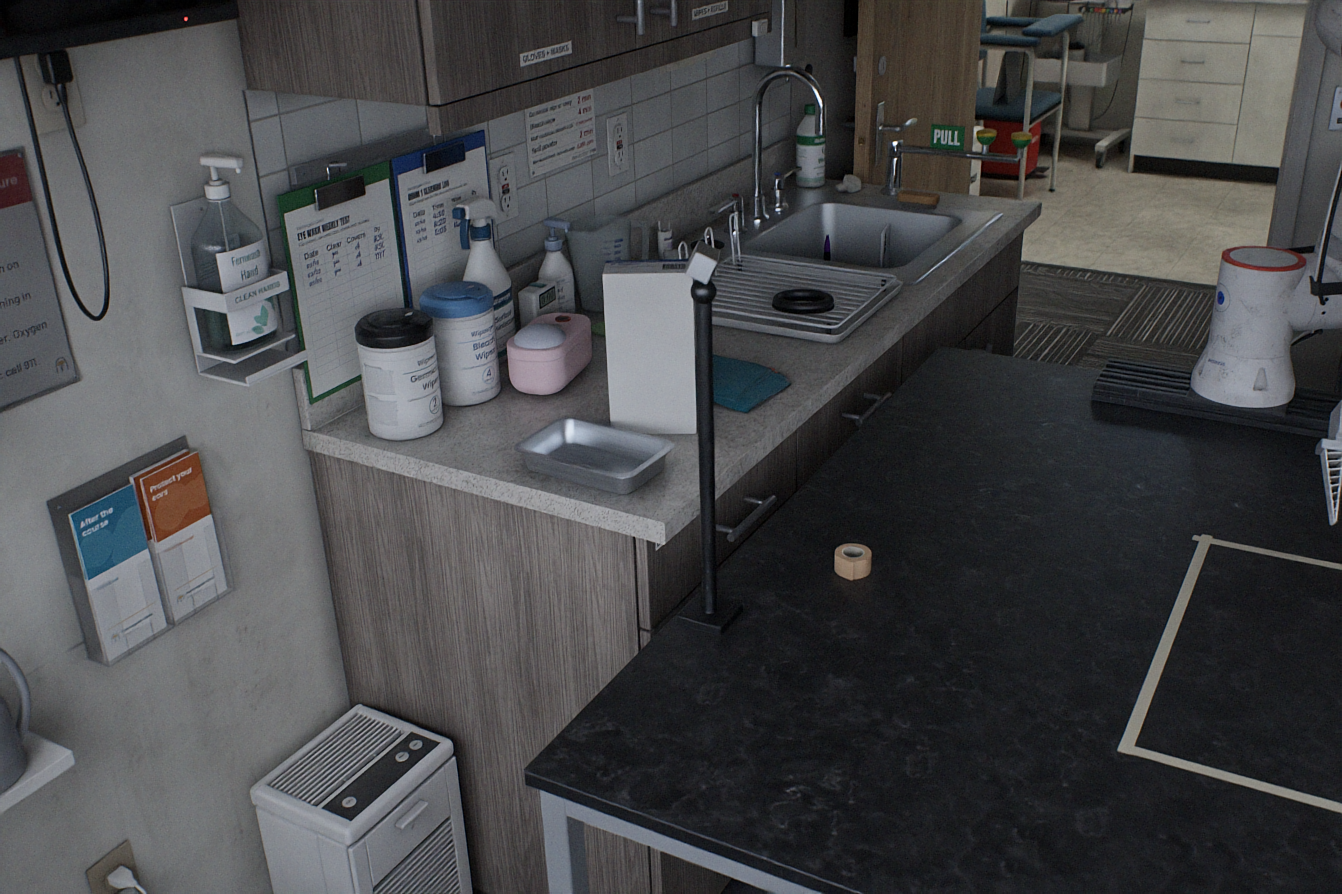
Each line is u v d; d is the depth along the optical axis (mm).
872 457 1934
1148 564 1638
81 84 1539
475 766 2075
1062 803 1248
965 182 4002
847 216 3017
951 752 1321
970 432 2002
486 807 2102
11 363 1529
